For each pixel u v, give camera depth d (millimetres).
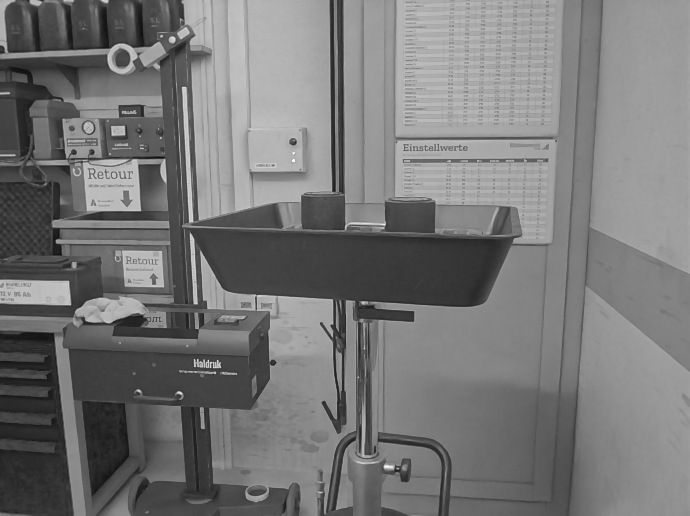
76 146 2452
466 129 2014
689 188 1292
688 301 1289
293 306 2530
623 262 1707
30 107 2431
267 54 2353
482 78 1982
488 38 1957
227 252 839
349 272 804
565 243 2046
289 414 2623
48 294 2058
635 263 1612
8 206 2517
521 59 1956
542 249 2068
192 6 2327
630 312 1644
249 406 1872
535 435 2193
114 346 1882
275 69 2360
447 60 1986
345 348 2489
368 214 1143
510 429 2201
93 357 1912
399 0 1970
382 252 775
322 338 2539
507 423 2198
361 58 2045
